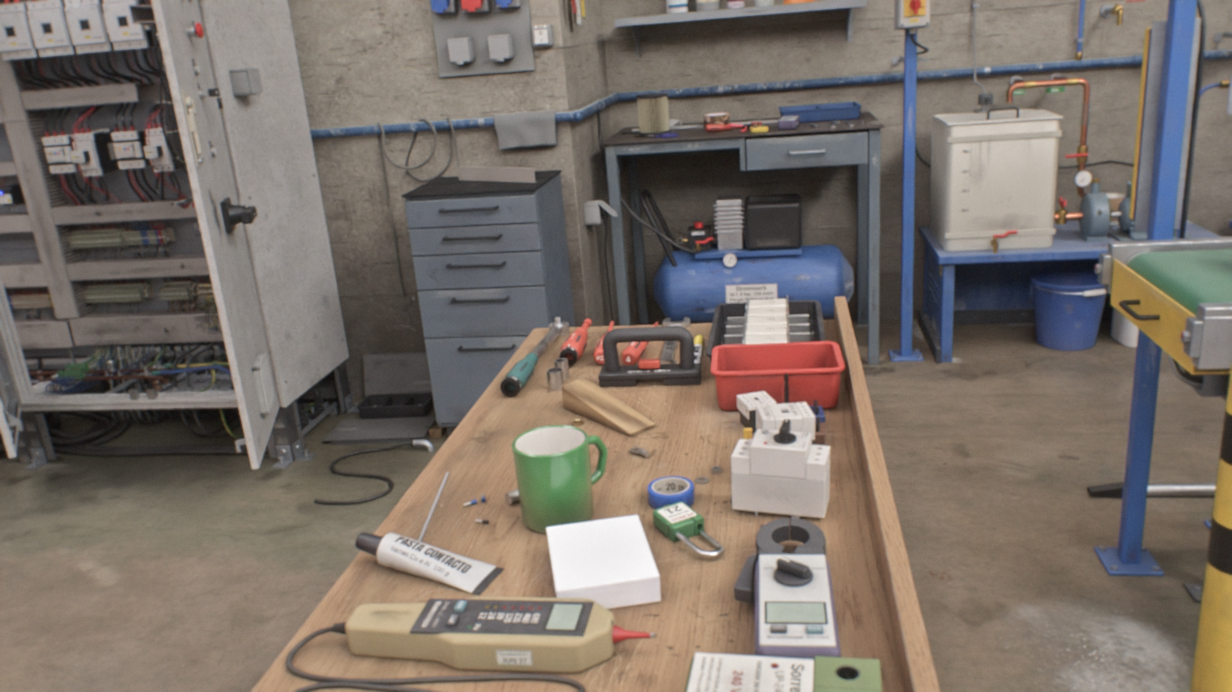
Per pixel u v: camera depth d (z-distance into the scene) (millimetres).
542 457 999
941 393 3433
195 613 2442
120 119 3465
